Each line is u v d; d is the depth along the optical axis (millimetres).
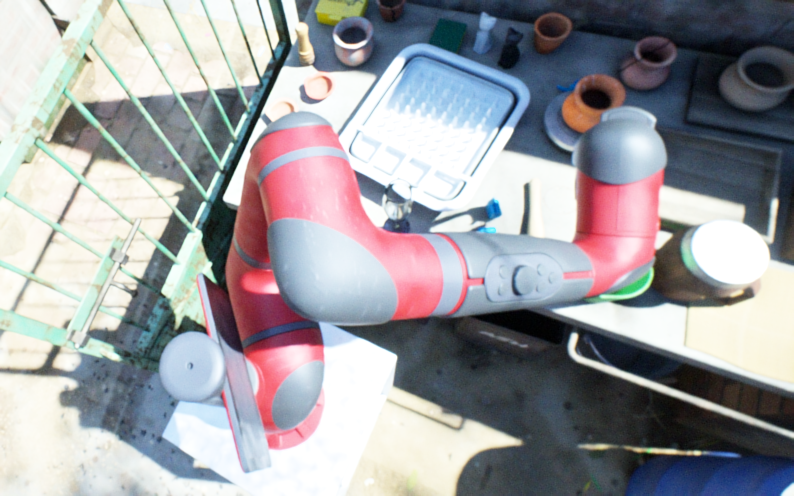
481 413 1847
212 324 741
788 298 1049
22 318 1044
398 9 1442
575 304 1141
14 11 2373
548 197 1233
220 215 1801
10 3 2342
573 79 1317
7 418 2275
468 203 1274
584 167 692
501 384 1863
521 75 1354
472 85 1338
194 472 2011
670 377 1544
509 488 1751
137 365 1433
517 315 1924
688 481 1368
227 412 695
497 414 1834
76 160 2672
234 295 956
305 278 537
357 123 1341
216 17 2769
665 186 1171
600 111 1115
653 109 1244
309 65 1516
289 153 591
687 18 1232
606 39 1332
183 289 1712
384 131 1350
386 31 1499
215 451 1208
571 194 1223
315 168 578
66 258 2483
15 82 2493
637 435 1715
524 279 593
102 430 2154
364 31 1452
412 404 1910
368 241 553
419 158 1271
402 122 1340
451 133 1302
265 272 896
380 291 542
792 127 1139
